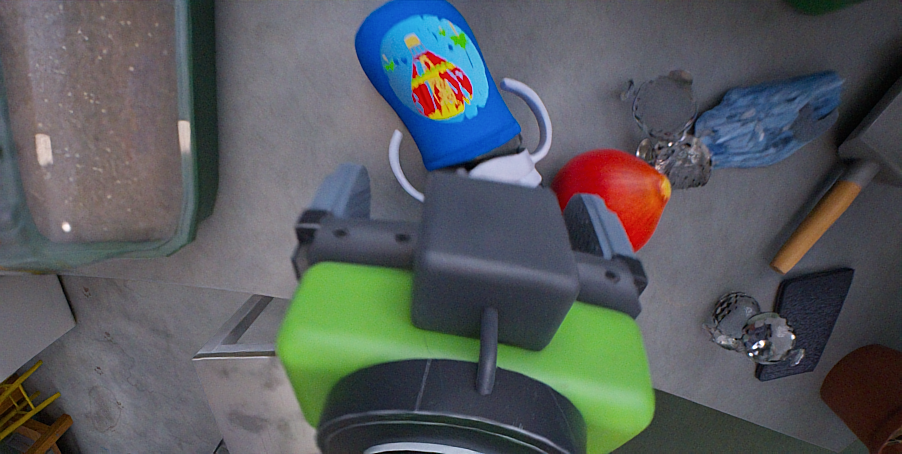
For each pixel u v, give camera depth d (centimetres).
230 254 29.8
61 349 174.6
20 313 123.0
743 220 13.1
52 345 175.1
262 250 28.8
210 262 30.8
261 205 26.3
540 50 13.3
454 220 6.1
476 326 6.7
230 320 58.4
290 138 22.4
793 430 18.5
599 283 7.2
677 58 9.8
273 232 27.6
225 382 50.5
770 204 11.4
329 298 8.5
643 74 11.4
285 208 26.0
